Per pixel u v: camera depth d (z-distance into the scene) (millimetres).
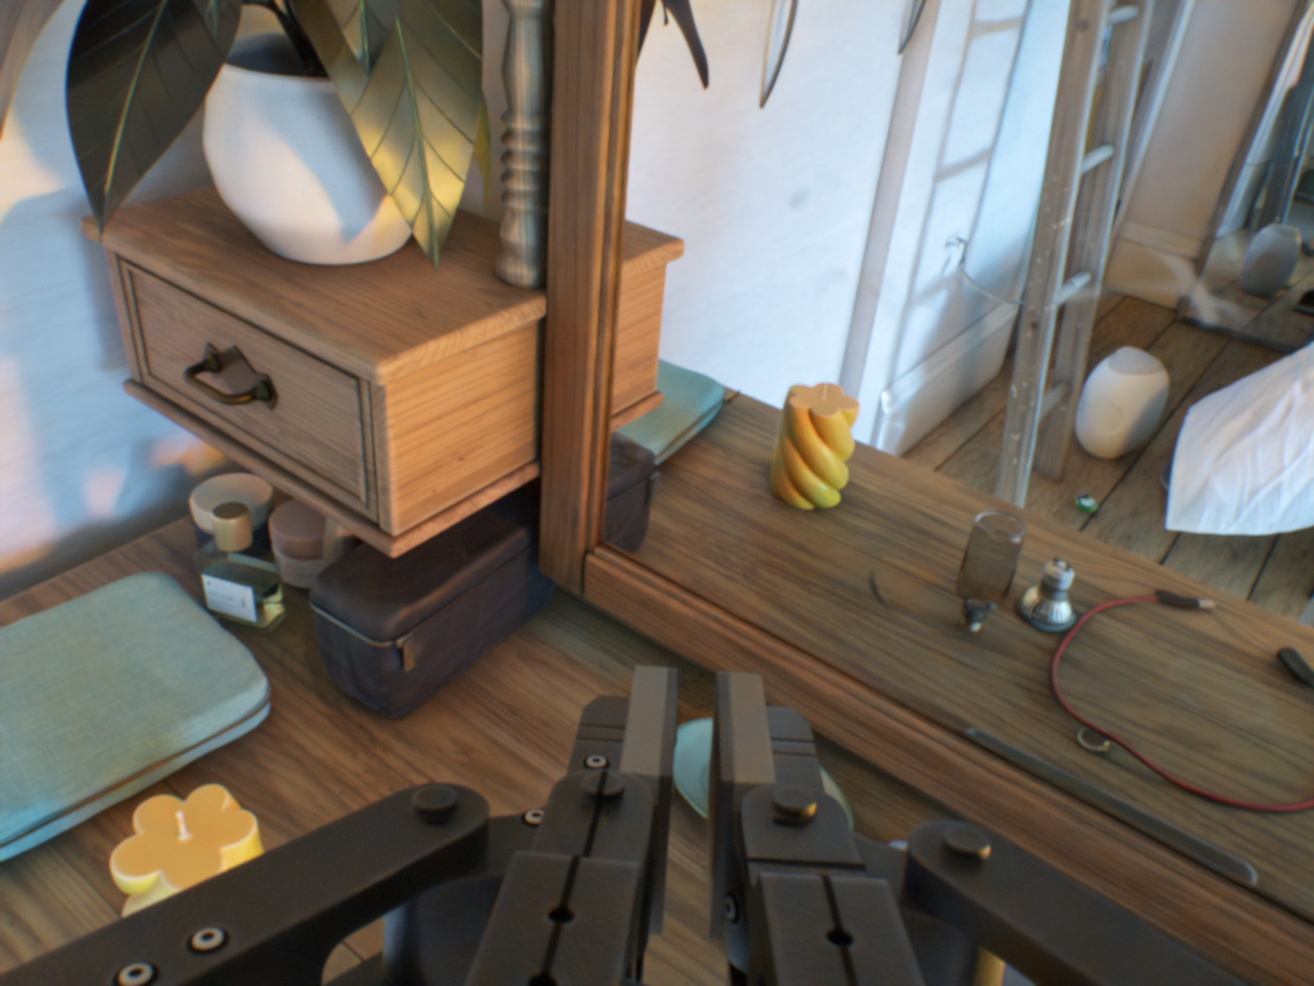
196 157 853
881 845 127
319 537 827
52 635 744
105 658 728
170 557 871
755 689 159
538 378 710
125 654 732
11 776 641
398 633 696
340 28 513
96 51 502
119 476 909
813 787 140
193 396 747
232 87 617
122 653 733
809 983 88
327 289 655
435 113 599
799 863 113
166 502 958
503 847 122
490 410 683
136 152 494
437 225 617
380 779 699
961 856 116
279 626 812
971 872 114
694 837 679
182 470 958
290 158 619
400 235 689
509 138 634
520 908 96
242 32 843
